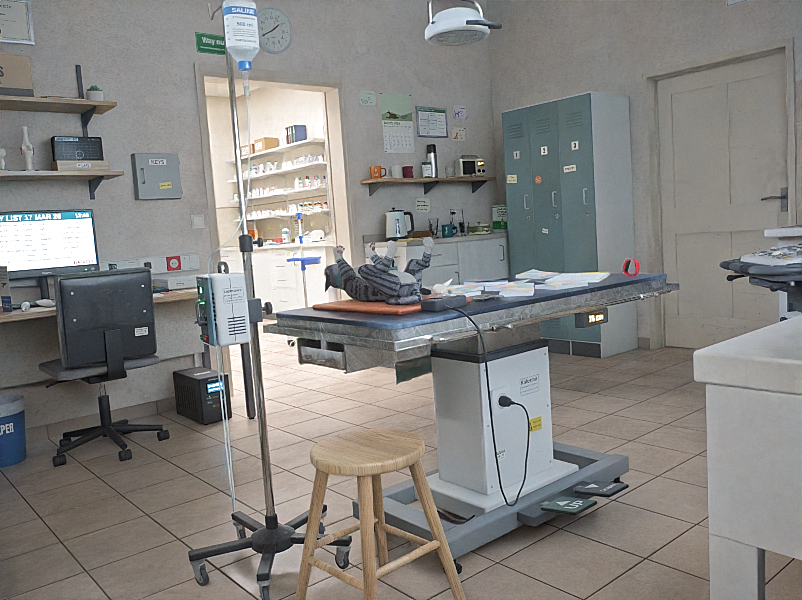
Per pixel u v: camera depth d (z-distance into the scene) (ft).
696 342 15.821
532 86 18.074
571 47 17.027
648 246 16.024
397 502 7.342
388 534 7.390
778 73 13.813
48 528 8.168
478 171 18.215
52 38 11.992
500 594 6.040
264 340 21.988
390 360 6.267
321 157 25.112
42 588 6.707
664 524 7.157
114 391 12.875
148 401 13.292
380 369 16.155
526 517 6.819
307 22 15.290
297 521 7.084
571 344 16.225
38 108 11.607
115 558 7.258
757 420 1.977
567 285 7.355
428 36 6.458
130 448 11.206
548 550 6.779
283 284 25.907
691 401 11.643
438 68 17.853
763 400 1.958
